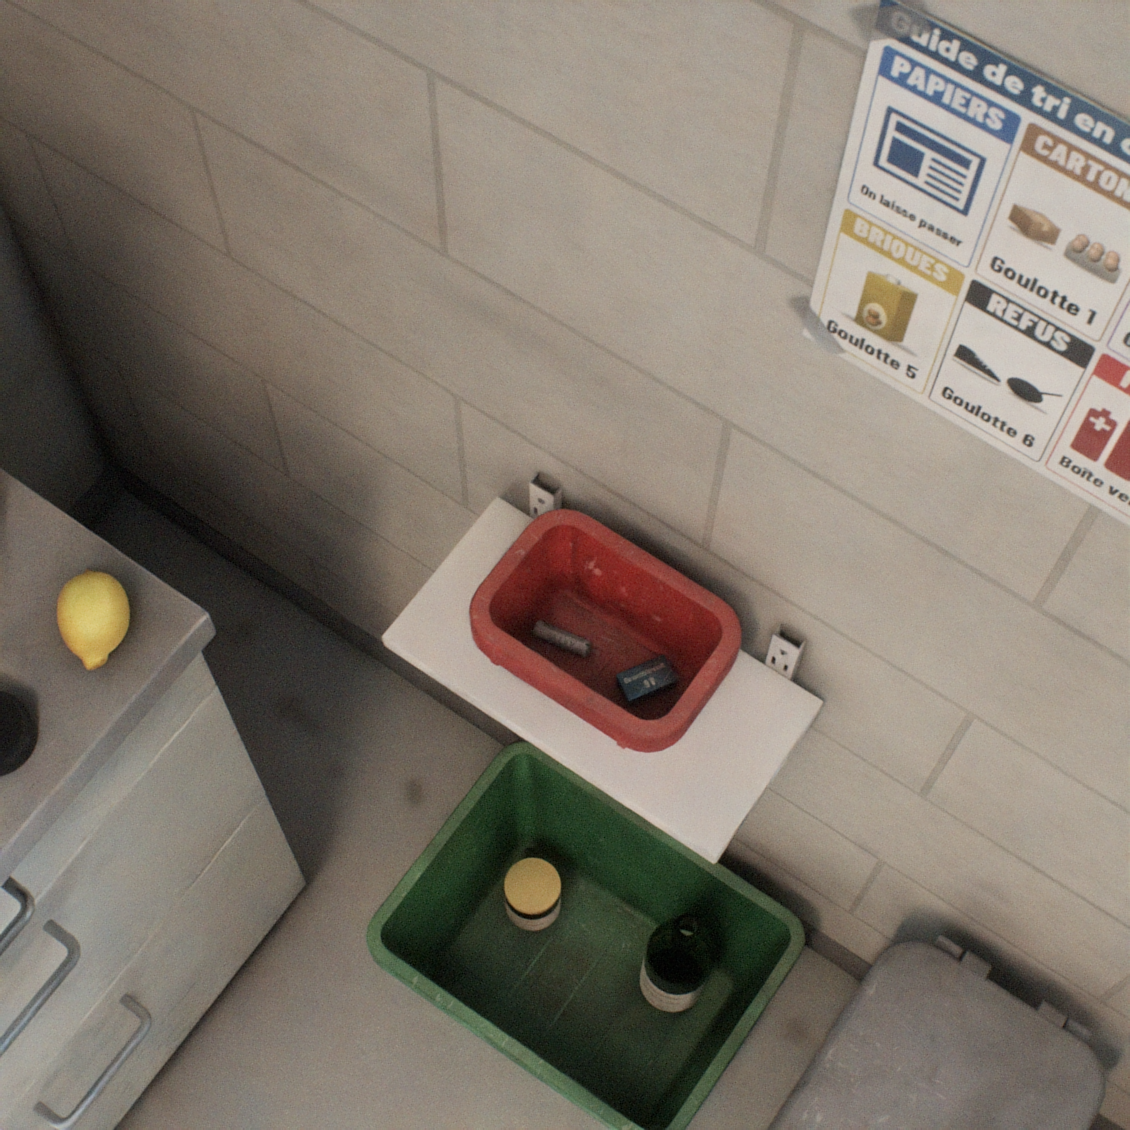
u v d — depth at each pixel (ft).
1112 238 2.820
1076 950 5.259
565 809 6.576
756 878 6.570
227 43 4.065
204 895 5.568
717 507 4.422
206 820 5.215
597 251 3.819
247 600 7.432
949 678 4.385
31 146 5.265
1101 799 4.396
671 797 4.693
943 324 3.272
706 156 3.320
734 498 4.330
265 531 6.876
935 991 5.282
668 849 6.286
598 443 4.542
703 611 4.591
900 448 3.707
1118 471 3.295
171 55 4.275
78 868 4.576
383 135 3.973
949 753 4.723
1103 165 2.705
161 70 4.369
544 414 4.599
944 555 3.938
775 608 4.673
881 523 3.997
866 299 3.356
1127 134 2.624
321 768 7.115
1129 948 5.010
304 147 4.241
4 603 4.170
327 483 6.014
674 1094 6.361
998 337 3.202
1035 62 2.635
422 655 4.853
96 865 4.671
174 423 6.515
